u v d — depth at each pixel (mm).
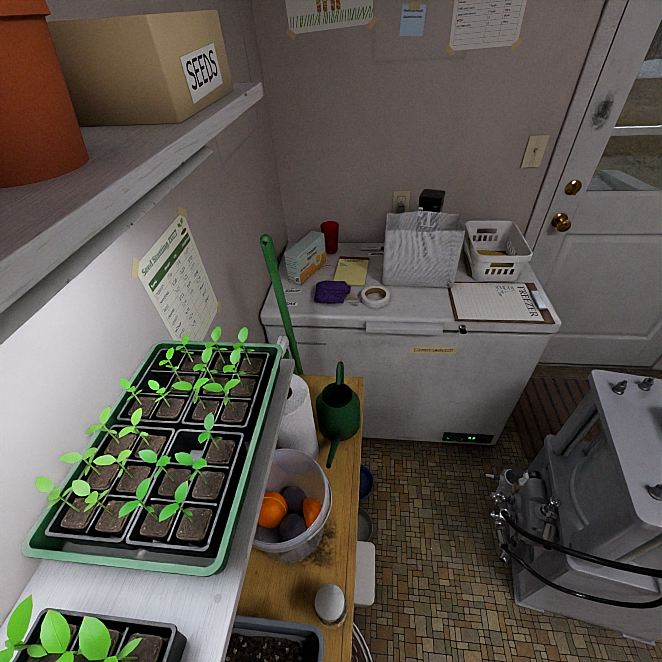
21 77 183
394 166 1433
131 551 455
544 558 1147
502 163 1385
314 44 1190
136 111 300
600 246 1583
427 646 1228
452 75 1211
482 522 1506
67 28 265
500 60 1171
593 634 1228
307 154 1435
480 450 1742
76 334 502
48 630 321
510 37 1128
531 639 1227
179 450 522
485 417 1564
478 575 1370
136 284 626
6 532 413
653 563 911
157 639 353
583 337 1954
